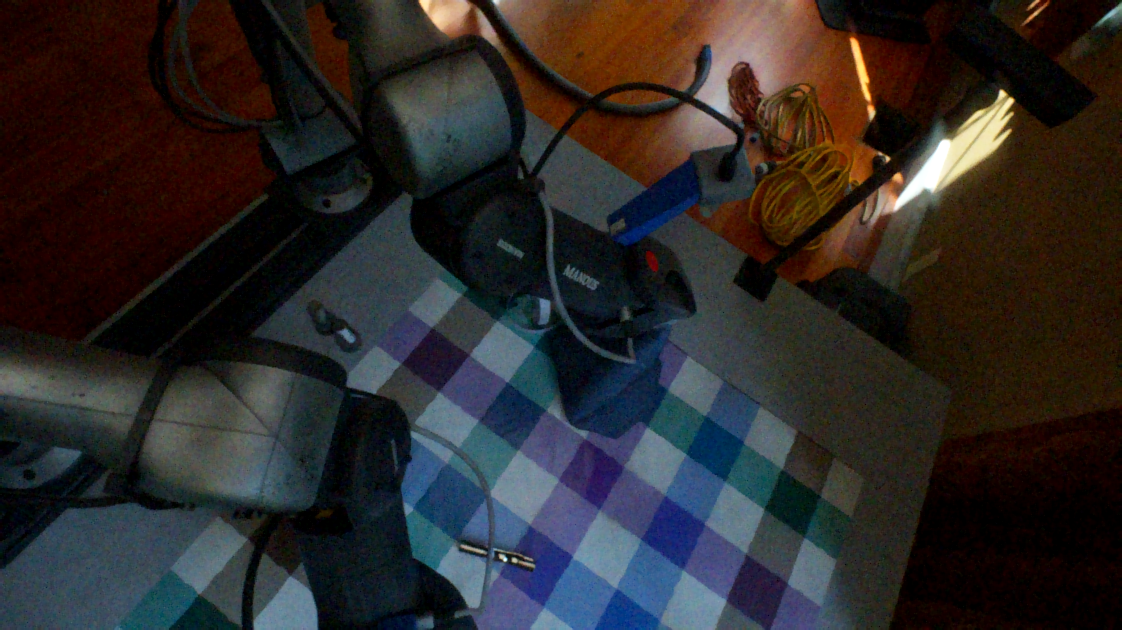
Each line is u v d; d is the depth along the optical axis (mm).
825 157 2139
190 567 522
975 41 409
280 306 646
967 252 1440
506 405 650
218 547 533
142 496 211
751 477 670
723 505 649
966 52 423
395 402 302
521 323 698
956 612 644
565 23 2180
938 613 662
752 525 645
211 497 182
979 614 619
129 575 510
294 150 554
